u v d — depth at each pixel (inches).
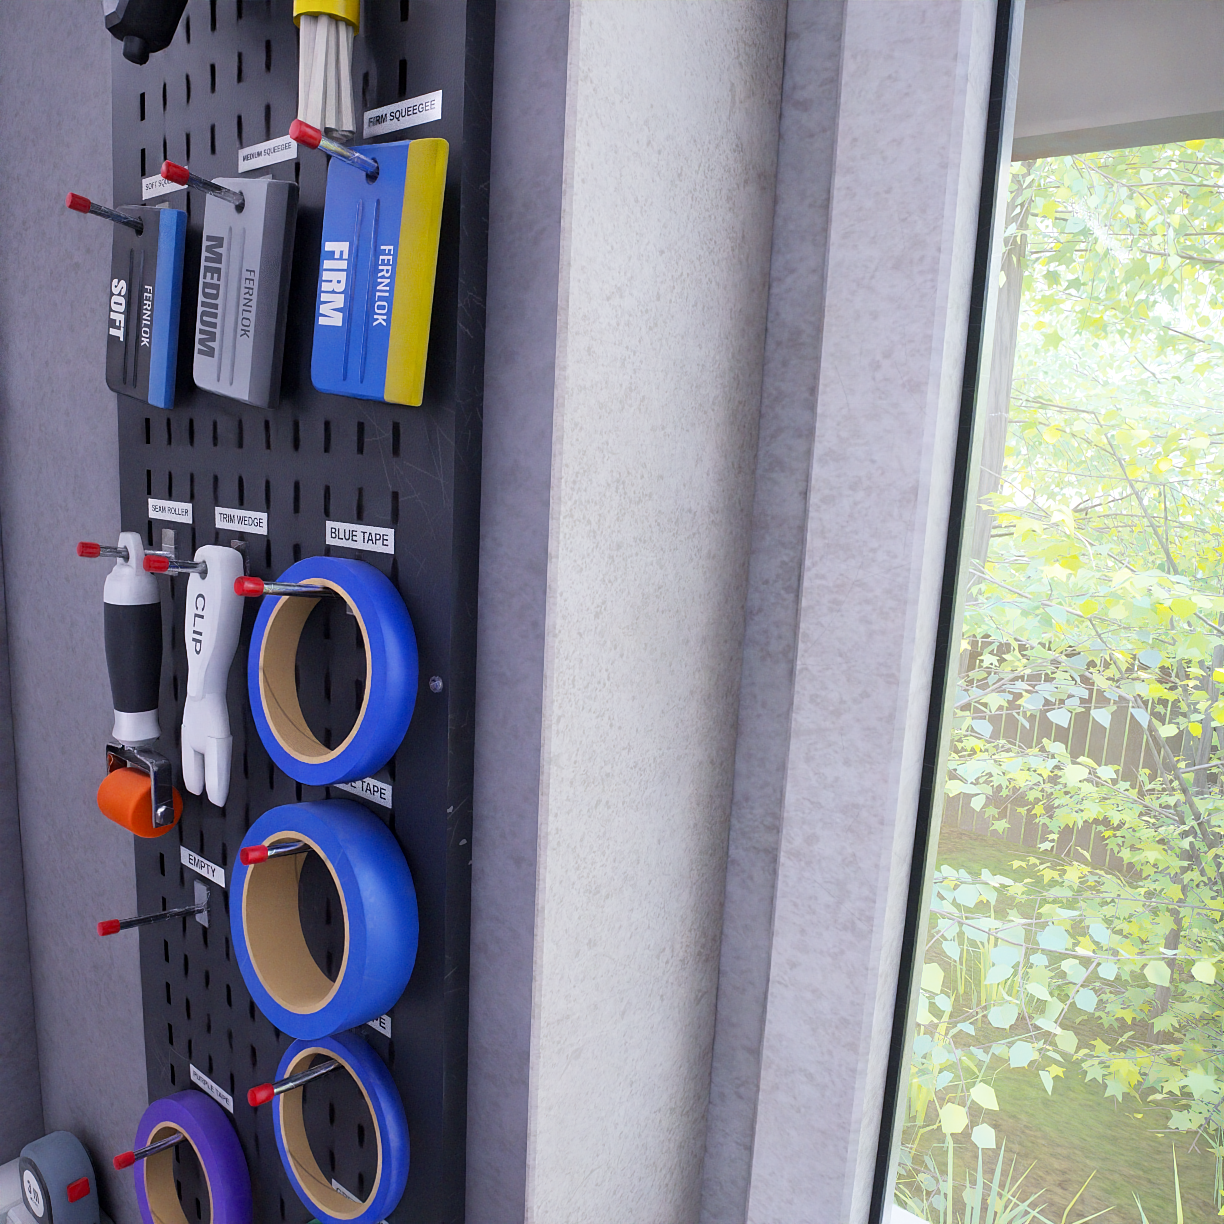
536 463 15.37
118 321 20.89
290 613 17.85
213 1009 22.69
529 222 14.94
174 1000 23.92
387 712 15.83
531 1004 16.75
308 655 18.69
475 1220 18.39
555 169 14.52
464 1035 17.82
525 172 14.89
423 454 16.06
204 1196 24.18
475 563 16.34
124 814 20.91
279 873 18.73
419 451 16.11
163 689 22.49
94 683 26.23
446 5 14.71
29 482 27.61
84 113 23.48
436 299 15.49
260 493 19.15
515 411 15.53
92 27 22.86
